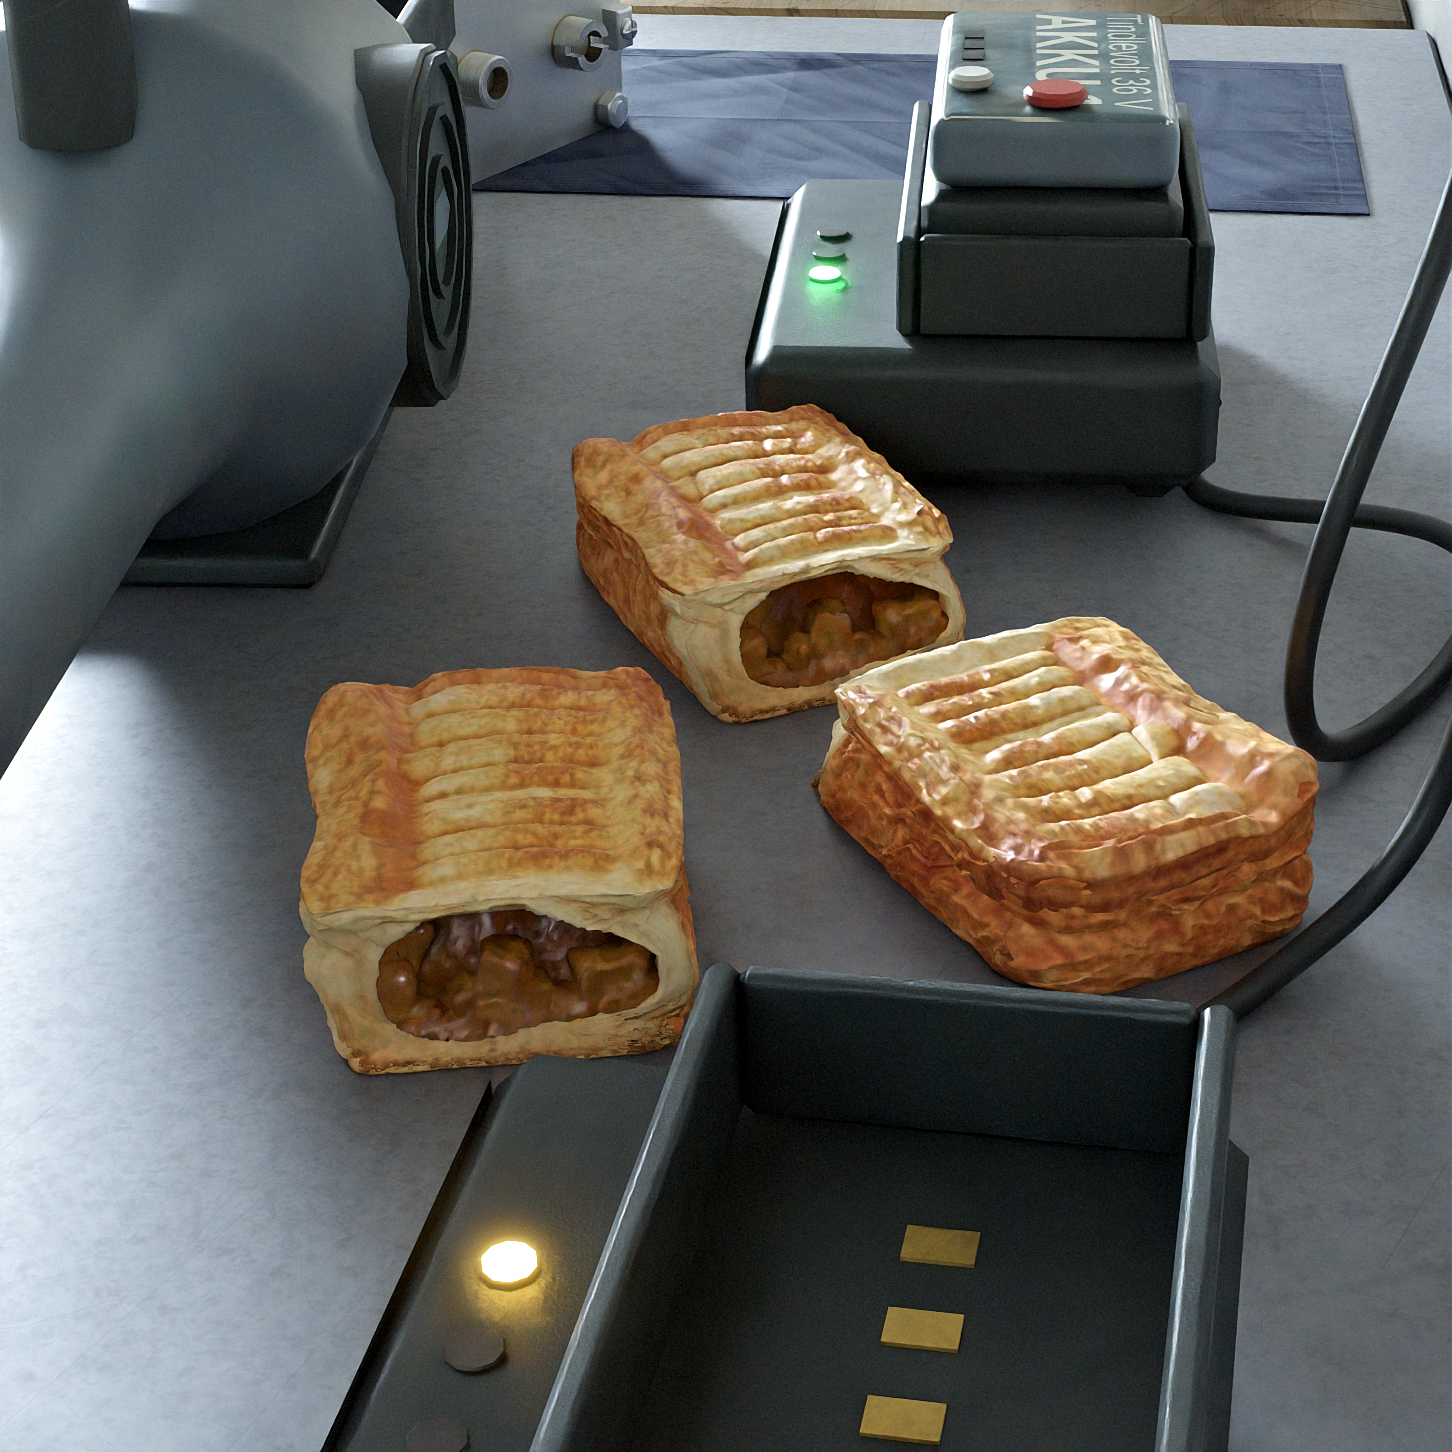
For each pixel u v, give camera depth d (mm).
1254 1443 477
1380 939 610
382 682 721
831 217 892
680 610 694
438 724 630
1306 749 655
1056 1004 458
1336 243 995
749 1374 427
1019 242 781
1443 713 697
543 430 862
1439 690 698
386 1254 524
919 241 784
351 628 748
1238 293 953
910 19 1261
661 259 993
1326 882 630
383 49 750
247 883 638
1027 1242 451
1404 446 839
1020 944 586
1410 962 602
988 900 597
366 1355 443
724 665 697
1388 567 769
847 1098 475
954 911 607
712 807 664
